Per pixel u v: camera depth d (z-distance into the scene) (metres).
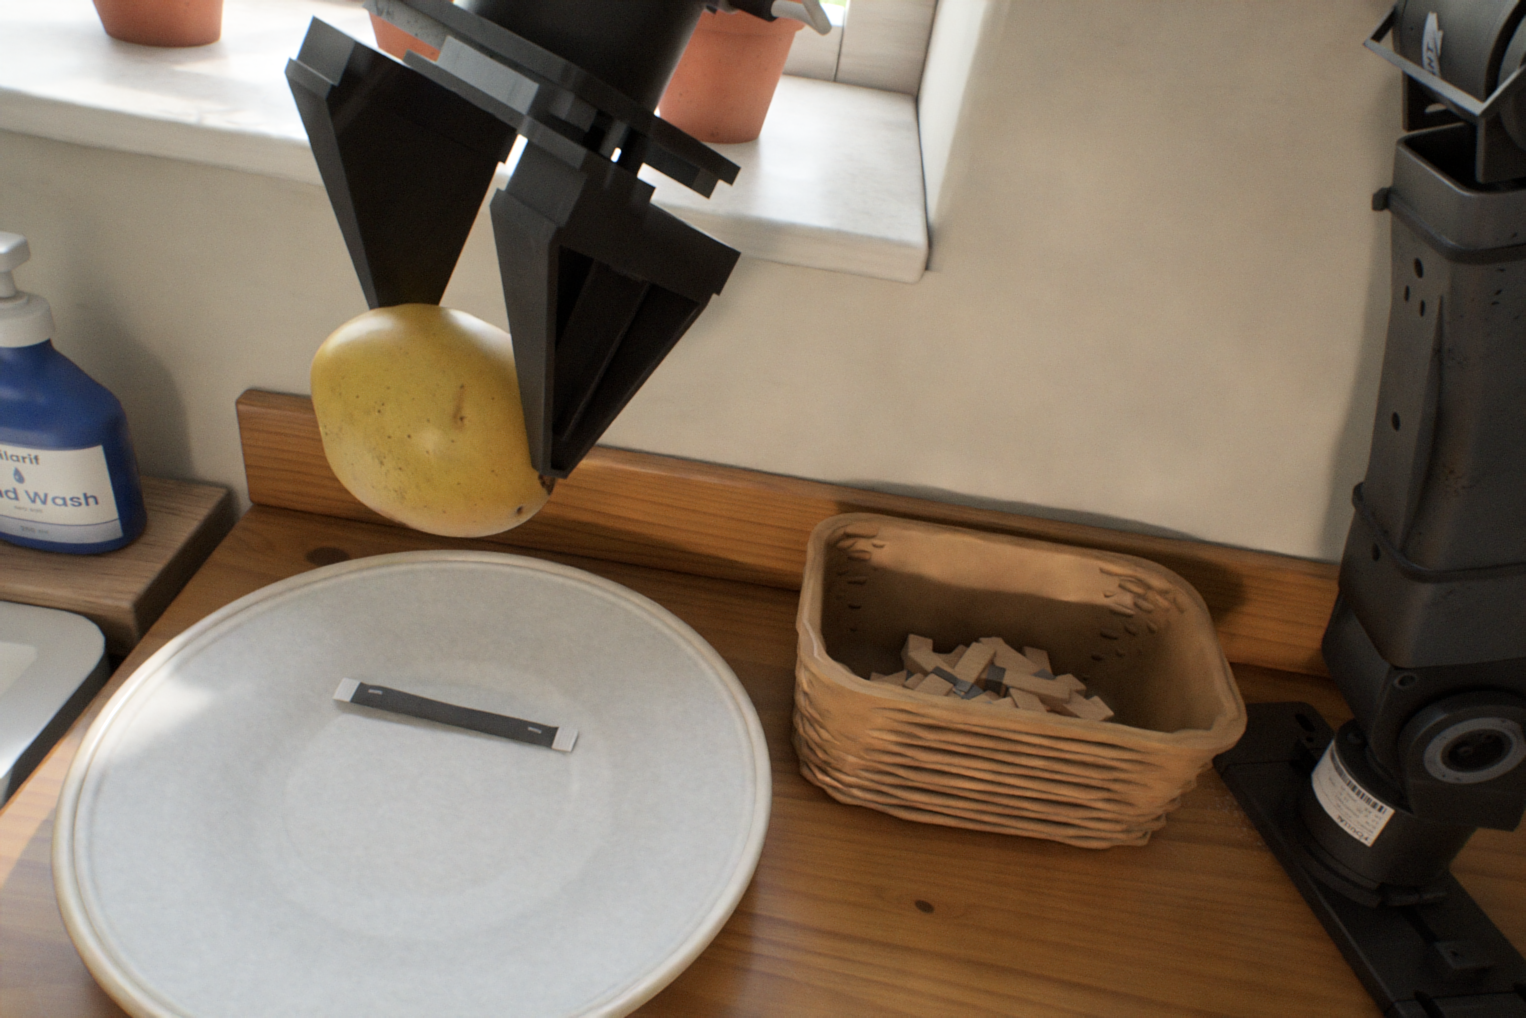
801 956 0.469
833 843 0.518
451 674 0.548
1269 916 0.519
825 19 0.292
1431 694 0.456
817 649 0.495
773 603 0.651
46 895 0.448
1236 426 0.596
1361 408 0.585
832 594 0.591
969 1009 0.460
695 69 0.581
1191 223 0.538
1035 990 0.471
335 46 0.334
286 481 0.648
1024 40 0.499
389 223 0.367
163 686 0.496
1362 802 0.504
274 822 0.469
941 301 0.570
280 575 0.615
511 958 0.421
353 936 0.429
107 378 0.643
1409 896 0.511
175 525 0.637
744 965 0.462
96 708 0.525
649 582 0.651
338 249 0.584
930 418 0.609
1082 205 0.537
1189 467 0.613
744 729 0.516
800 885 0.497
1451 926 0.516
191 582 0.602
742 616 0.638
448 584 0.577
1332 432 0.594
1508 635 0.434
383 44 0.598
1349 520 0.623
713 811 0.482
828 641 0.604
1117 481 0.622
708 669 0.546
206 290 0.605
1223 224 0.537
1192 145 0.517
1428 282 0.379
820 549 0.556
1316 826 0.528
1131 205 0.535
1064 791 0.503
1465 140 0.384
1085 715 0.550
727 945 0.468
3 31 0.589
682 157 0.314
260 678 0.515
